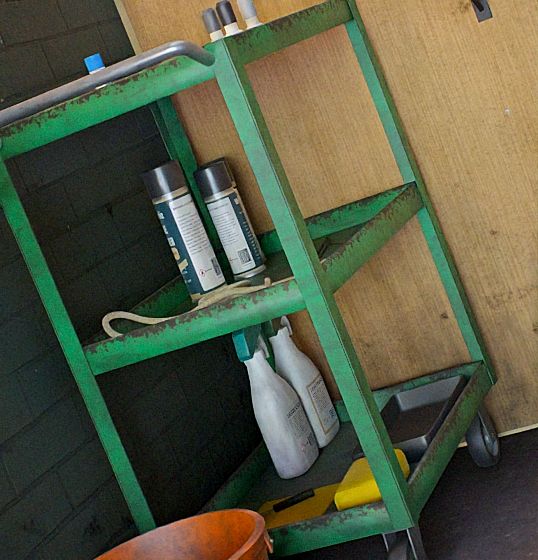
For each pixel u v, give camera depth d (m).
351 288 2.808
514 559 2.226
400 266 2.765
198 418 2.642
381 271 2.780
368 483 2.224
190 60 2.059
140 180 2.710
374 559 2.446
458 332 2.762
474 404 2.548
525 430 2.789
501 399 2.770
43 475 2.175
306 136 2.757
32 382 2.219
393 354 2.816
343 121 2.726
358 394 2.106
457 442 2.413
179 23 2.779
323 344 2.103
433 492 2.651
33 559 2.096
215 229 2.593
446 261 2.637
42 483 2.167
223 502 2.519
